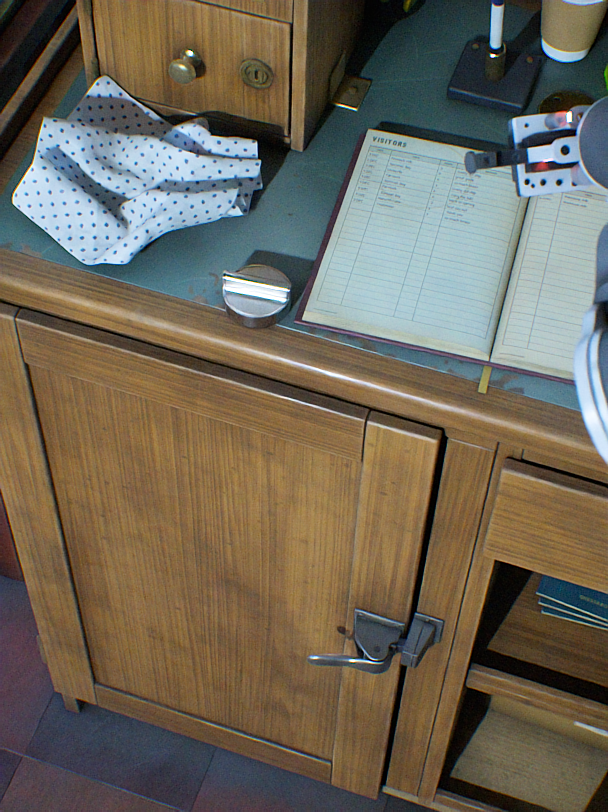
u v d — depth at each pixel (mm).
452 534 1266
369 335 1127
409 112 1279
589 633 1521
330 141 1256
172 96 1245
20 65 1485
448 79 1306
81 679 1765
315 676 1555
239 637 1543
